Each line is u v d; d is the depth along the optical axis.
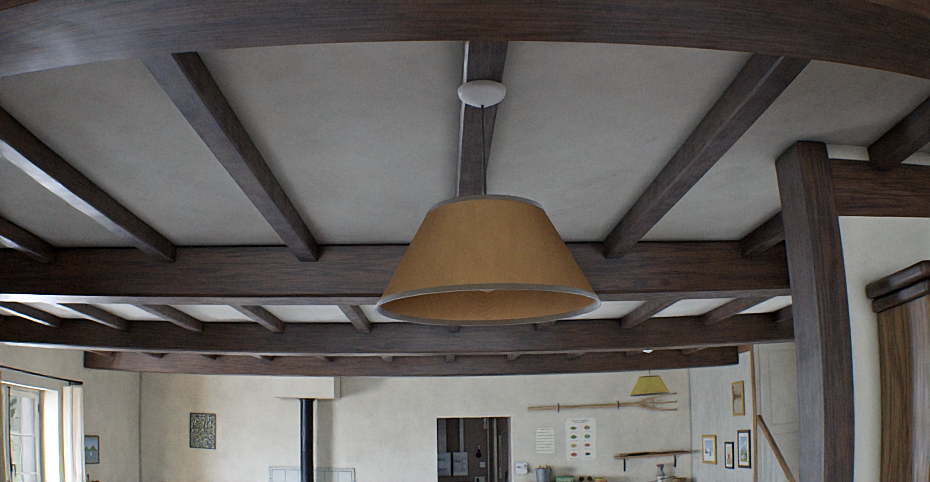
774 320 4.693
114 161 1.808
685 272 2.692
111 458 7.104
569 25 0.866
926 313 1.368
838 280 1.625
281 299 2.705
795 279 1.745
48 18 0.769
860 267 1.654
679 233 2.628
